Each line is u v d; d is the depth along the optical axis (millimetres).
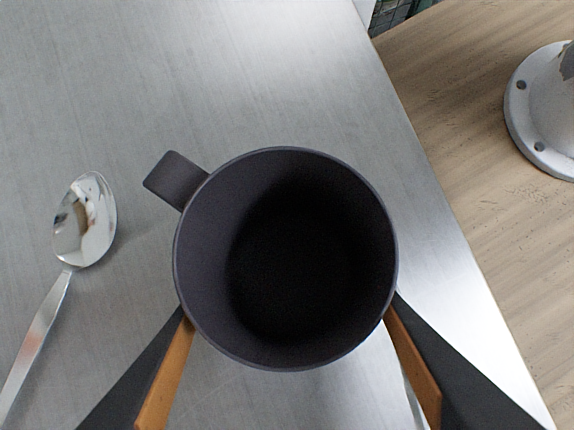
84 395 237
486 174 323
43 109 274
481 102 336
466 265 254
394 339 143
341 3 292
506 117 330
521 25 351
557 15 353
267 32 287
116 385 116
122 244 255
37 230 257
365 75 280
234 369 240
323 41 286
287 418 235
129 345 243
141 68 280
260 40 285
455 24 351
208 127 272
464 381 105
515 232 314
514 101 325
